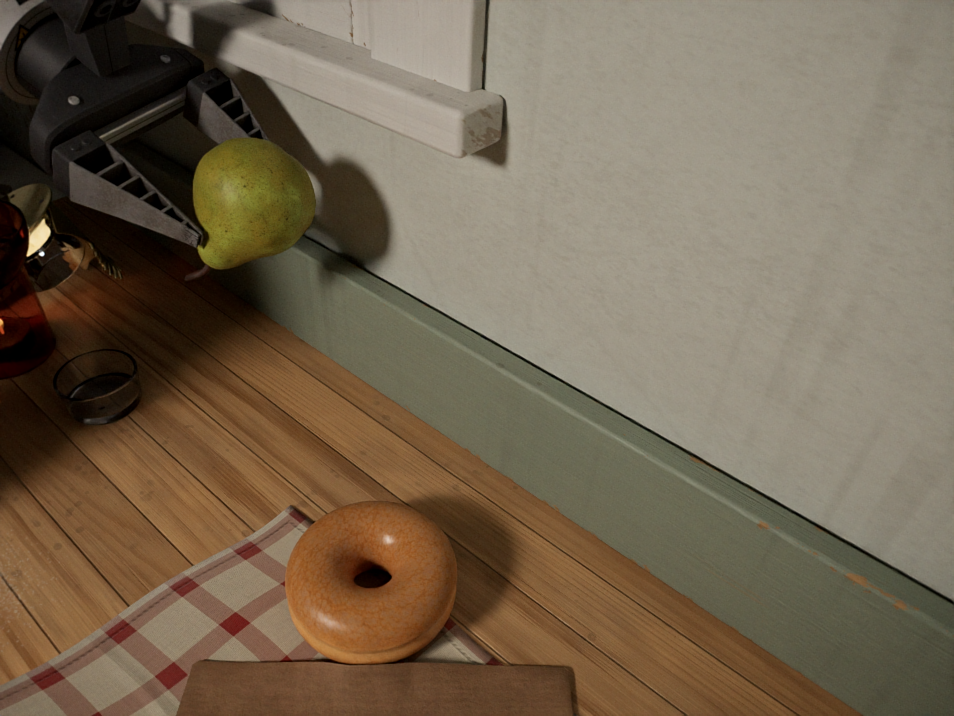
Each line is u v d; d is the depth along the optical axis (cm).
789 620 37.9
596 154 34.7
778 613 38.2
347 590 37.5
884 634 34.2
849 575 34.0
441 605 37.9
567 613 41.6
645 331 37.9
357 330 52.6
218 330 59.7
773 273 31.6
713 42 28.6
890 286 28.6
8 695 36.5
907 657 33.9
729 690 38.6
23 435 50.0
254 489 47.4
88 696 36.7
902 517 33.1
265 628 40.0
